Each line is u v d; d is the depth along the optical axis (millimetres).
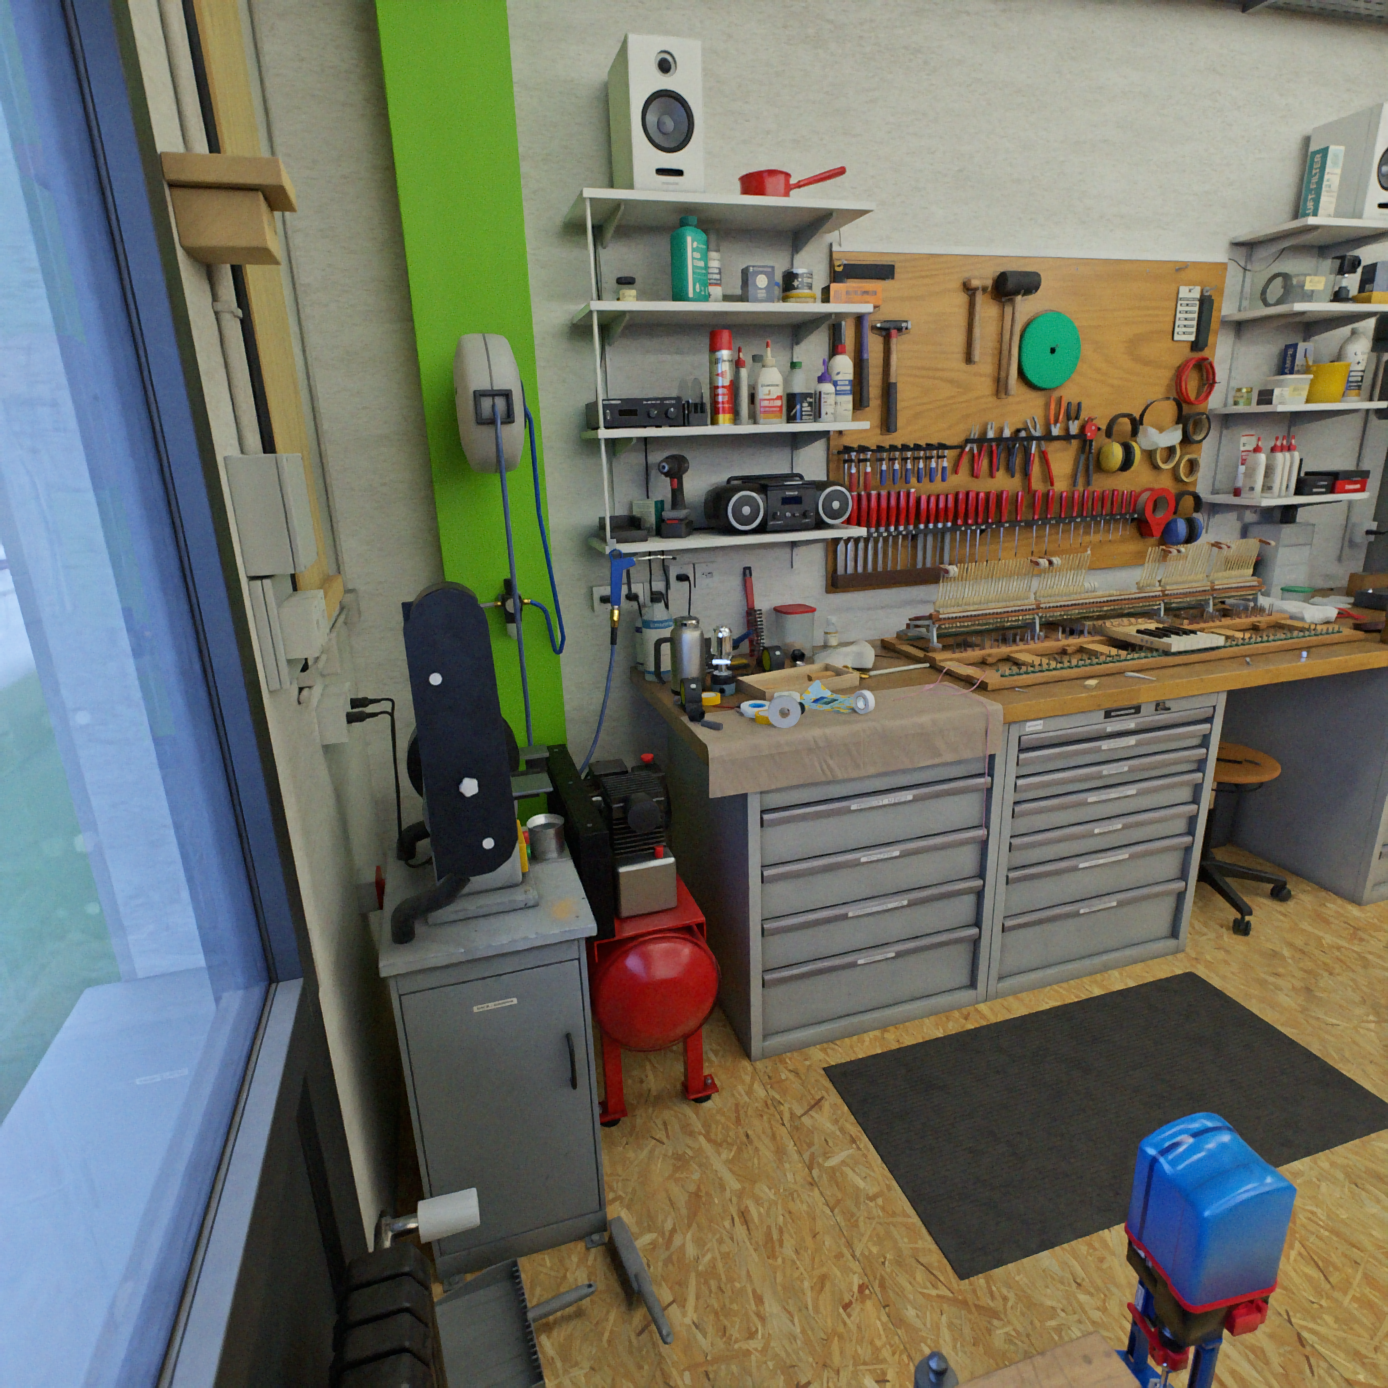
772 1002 2166
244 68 1552
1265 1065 2088
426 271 1936
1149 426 2856
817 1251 1660
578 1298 1532
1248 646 2428
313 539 1286
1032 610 2557
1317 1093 1997
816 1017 2224
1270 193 2770
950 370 2583
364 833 2099
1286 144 2738
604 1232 1717
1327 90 2728
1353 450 3182
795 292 2278
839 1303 1559
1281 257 2851
